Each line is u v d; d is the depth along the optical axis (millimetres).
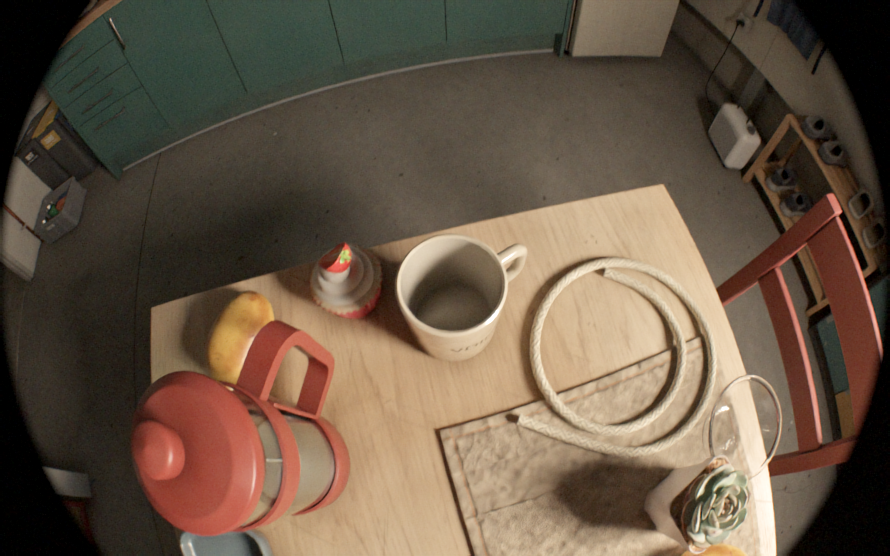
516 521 301
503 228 426
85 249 1349
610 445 318
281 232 1308
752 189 1332
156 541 842
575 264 405
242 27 1136
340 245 343
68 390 1059
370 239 1280
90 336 1163
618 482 309
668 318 368
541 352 370
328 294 351
